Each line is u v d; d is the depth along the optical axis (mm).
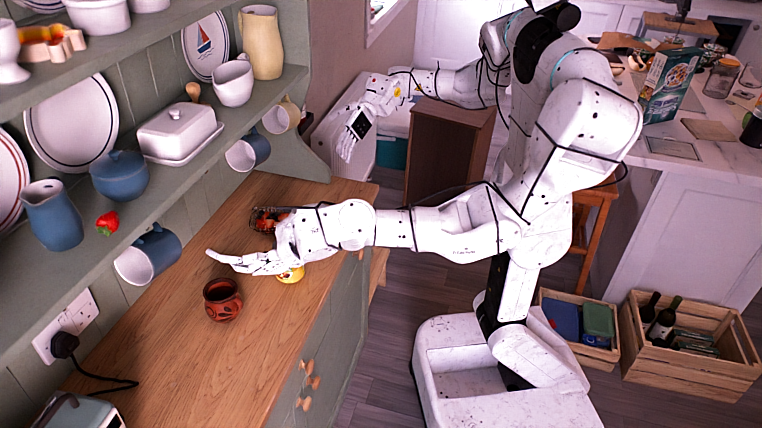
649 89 1935
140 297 1219
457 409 1565
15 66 593
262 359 1094
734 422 1982
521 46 1008
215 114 1147
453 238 958
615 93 830
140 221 832
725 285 2111
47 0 790
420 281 2530
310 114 1889
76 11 709
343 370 1813
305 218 942
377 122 3186
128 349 1098
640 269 2167
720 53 2659
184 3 882
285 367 1081
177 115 992
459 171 2473
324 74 2284
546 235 1176
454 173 2493
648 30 3789
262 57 1260
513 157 1158
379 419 1927
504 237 945
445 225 976
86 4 699
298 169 1639
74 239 764
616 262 2216
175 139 943
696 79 2466
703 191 1880
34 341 921
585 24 3882
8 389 896
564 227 1169
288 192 1596
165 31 791
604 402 2029
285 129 1363
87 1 698
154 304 1203
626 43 2639
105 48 695
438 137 2418
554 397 1614
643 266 2154
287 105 1374
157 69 1116
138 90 1071
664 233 2041
